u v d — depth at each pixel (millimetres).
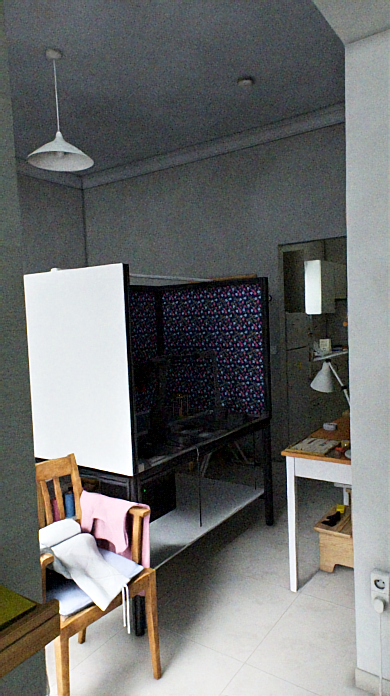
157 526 2896
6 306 416
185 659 2122
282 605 2476
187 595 2593
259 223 4753
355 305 1834
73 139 4729
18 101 3894
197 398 3717
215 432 2833
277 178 4614
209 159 5012
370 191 1774
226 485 3536
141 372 2750
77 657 2166
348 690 1926
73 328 2351
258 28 3032
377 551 1861
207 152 4990
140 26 2963
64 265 5828
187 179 5180
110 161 5417
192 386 3735
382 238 1763
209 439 2749
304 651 2145
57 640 1659
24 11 2793
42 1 2713
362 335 1828
